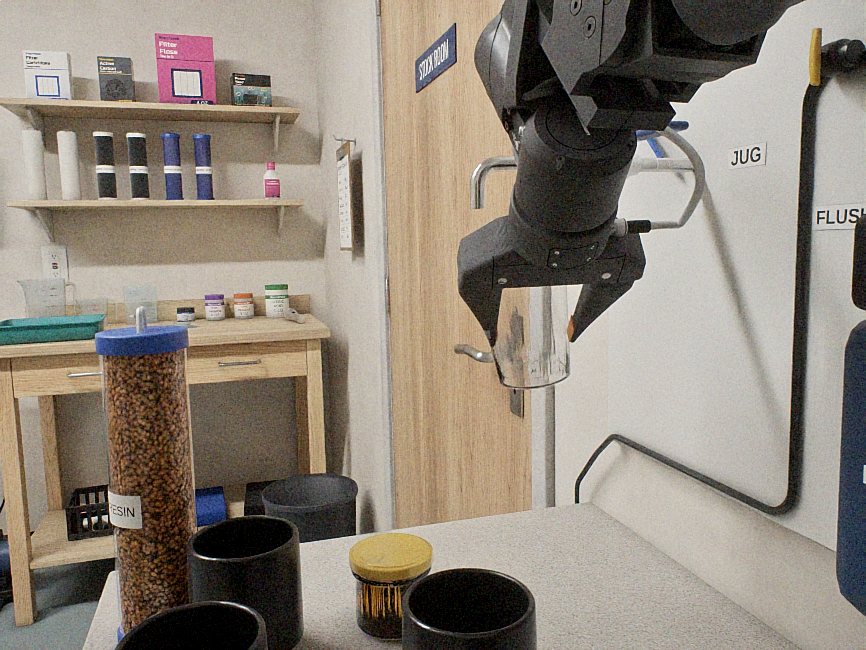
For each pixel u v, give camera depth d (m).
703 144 0.583
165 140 2.558
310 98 2.837
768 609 0.561
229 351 2.310
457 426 1.313
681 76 0.312
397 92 1.605
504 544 0.708
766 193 0.519
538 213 0.378
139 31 2.635
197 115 2.601
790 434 0.501
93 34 2.593
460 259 0.448
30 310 2.606
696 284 0.601
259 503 2.529
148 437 0.510
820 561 0.508
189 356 2.275
